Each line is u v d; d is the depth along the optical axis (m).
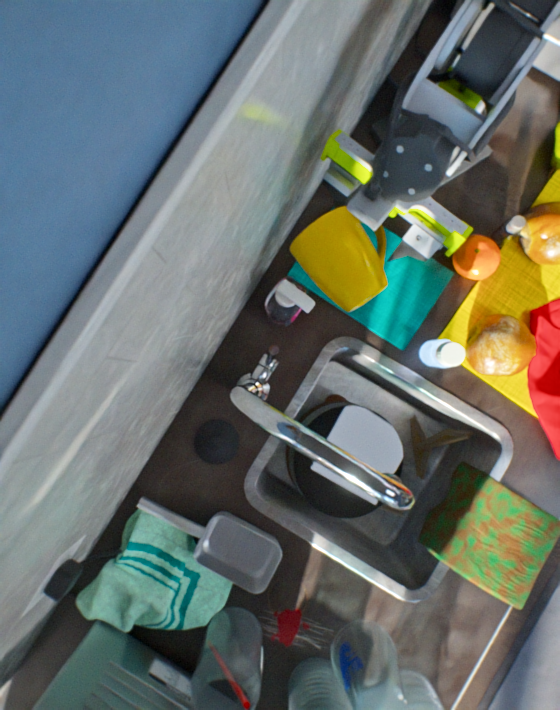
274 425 0.402
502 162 0.789
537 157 0.790
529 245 0.749
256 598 0.747
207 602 0.732
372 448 0.845
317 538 0.751
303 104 0.416
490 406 0.765
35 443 0.291
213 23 0.236
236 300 0.676
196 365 0.675
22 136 0.164
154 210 0.259
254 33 0.265
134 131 0.225
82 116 0.186
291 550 0.752
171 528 0.748
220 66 0.268
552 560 1.629
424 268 0.774
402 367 0.767
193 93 0.257
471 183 0.787
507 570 0.743
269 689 0.739
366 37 0.494
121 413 0.441
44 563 0.498
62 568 0.571
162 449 0.761
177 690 0.668
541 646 1.605
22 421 0.252
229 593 0.748
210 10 0.227
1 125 0.153
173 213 0.286
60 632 0.744
